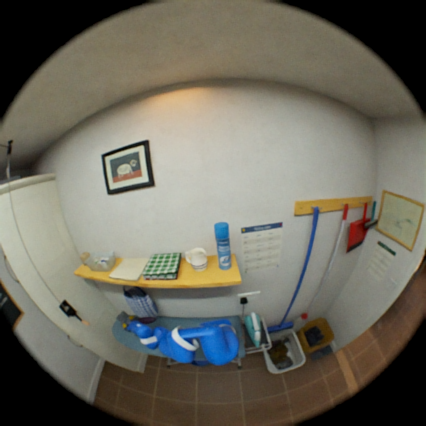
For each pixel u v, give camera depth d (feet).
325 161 1.765
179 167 1.808
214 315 2.944
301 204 1.951
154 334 1.509
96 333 1.809
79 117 1.226
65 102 0.661
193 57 0.812
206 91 1.428
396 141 0.857
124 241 2.183
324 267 2.532
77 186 1.806
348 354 1.539
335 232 2.219
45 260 1.300
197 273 1.867
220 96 1.463
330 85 0.955
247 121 1.601
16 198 0.681
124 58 0.520
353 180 1.854
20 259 0.658
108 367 1.946
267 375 2.232
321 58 0.464
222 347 1.032
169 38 0.425
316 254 2.375
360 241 2.090
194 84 1.376
